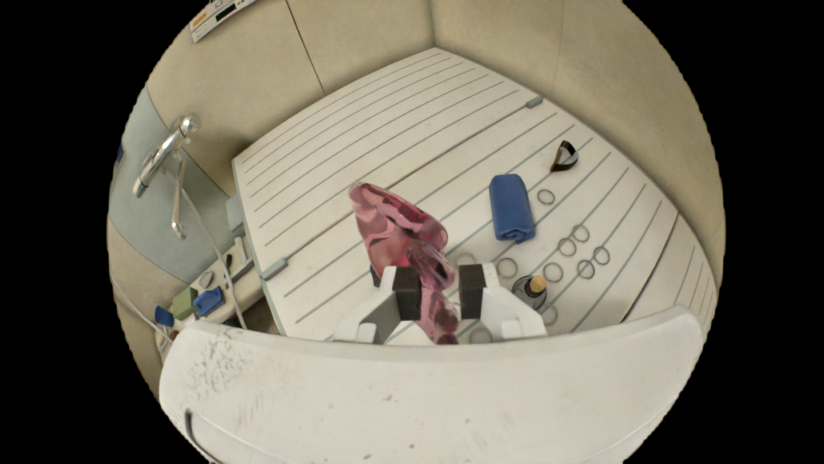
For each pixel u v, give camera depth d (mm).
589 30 294
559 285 316
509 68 546
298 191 463
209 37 305
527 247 349
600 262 319
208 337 66
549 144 433
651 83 251
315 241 404
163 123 362
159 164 366
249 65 443
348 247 390
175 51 239
